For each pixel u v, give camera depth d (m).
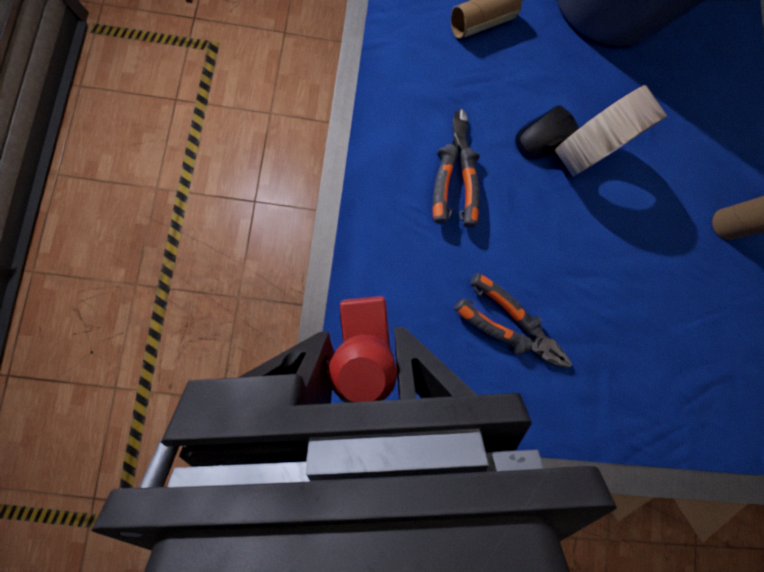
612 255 0.493
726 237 0.505
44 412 1.173
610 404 0.467
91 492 1.155
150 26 1.374
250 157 1.341
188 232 1.287
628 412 0.467
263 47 1.402
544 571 0.056
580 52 0.531
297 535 0.063
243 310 1.270
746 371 0.489
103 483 1.162
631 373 0.474
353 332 0.150
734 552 1.309
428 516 0.061
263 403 0.080
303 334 0.447
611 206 0.503
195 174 1.316
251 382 0.085
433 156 0.489
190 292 1.262
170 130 1.329
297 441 0.082
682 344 0.486
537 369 0.464
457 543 0.060
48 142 1.267
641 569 1.272
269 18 1.420
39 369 1.188
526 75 0.518
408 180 0.482
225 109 1.357
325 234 0.465
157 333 1.234
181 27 1.384
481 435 0.077
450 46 0.513
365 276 0.460
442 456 0.070
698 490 0.464
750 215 0.462
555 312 0.476
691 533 1.304
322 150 1.369
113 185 1.286
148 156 1.310
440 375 0.111
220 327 1.256
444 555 0.059
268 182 1.335
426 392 0.124
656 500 1.308
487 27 0.504
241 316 1.266
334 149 0.480
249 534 0.063
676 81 0.539
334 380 0.109
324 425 0.075
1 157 1.124
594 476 0.063
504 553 0.058
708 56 0.550
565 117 0.478
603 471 0.457
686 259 0.502
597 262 0.490
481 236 0.481
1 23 1.059
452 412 0.075
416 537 0.061
